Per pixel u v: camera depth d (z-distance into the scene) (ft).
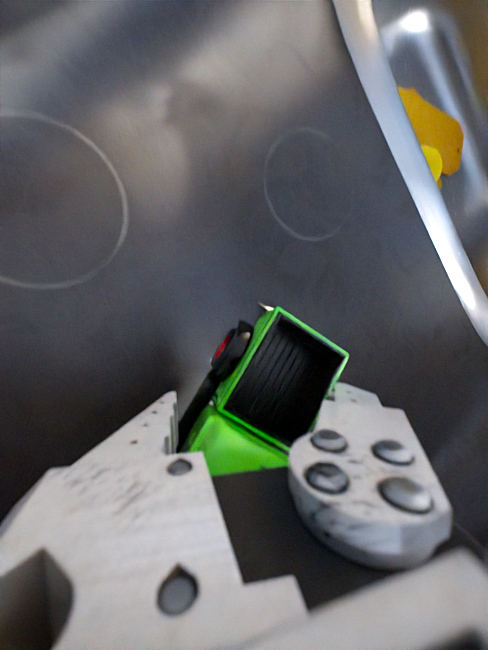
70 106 0.414
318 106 0.558
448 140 1.393
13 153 0.395
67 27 0.405
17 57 0.388
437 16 1.264
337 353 0.365
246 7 0.492
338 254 0.604
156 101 0.454
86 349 0.448
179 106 0.467
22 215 0.404
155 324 0.482
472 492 0.848
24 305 0.414
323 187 0.577
